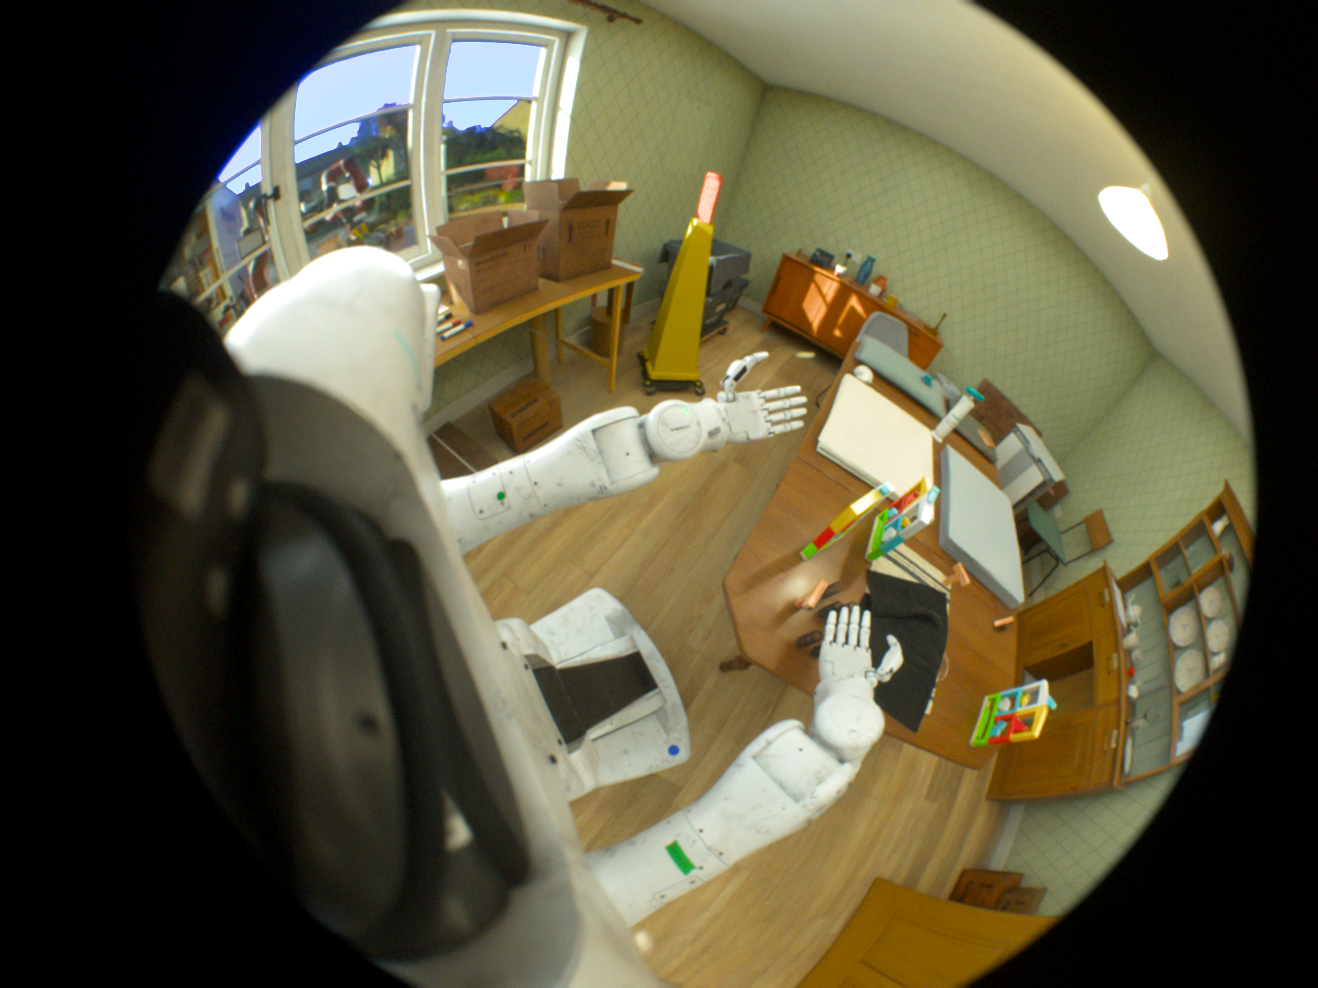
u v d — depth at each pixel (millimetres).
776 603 570
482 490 319
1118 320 840
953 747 427
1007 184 931
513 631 279
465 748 60
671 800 829
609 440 370
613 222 1138
